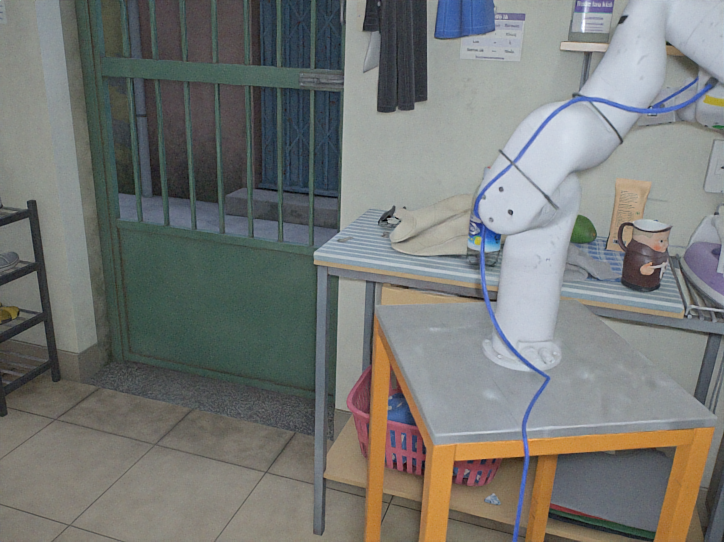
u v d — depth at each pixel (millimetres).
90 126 2344
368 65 1540
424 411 904
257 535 1798
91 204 2427
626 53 813
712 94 1032
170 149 5053
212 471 2047
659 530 1006
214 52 2121
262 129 4851
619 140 882
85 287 2460
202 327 2502
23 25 2090
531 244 980
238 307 2420
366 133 1848
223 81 2136
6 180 2318
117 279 2541
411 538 1808
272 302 2366
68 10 2187
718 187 1576
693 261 1474
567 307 1265
